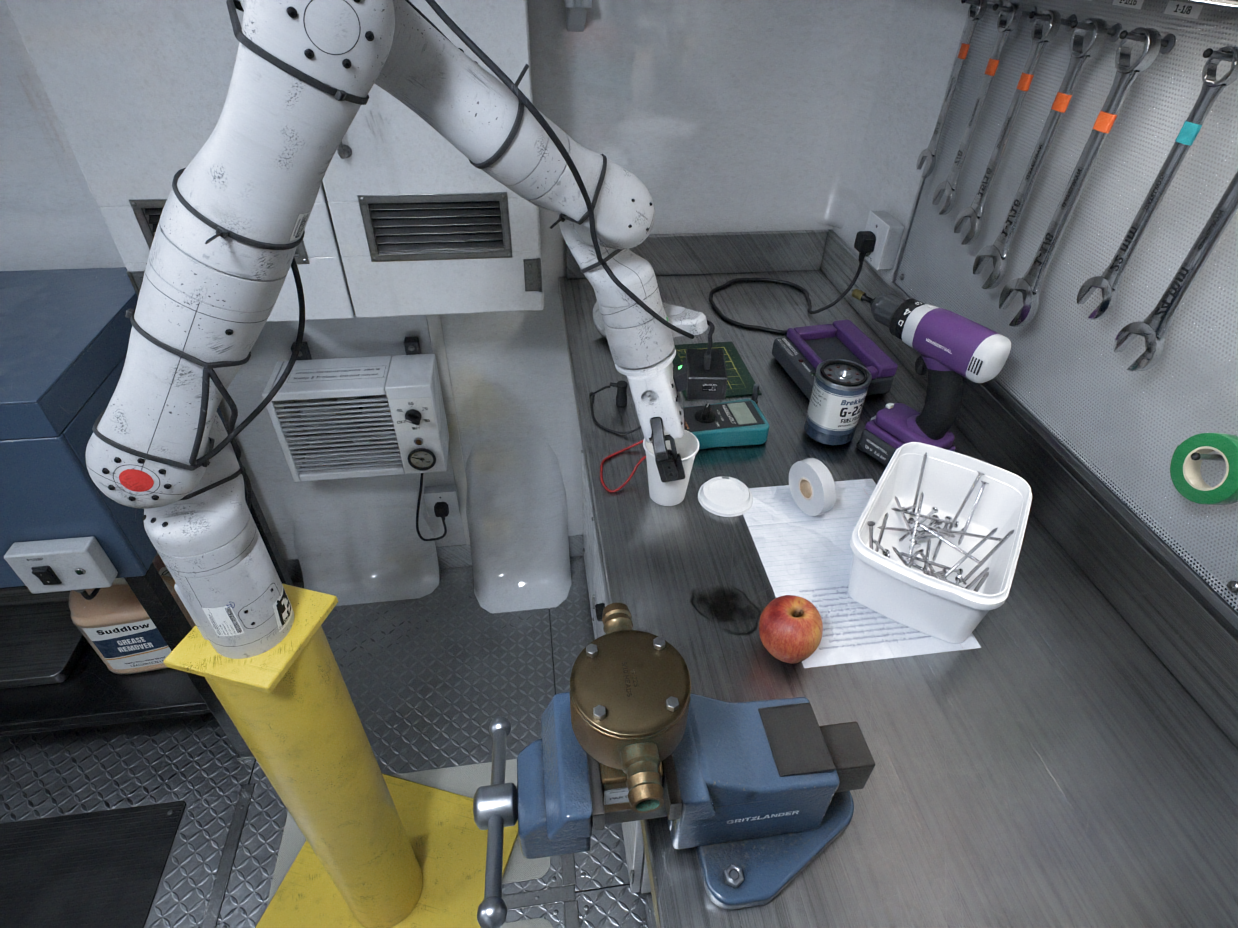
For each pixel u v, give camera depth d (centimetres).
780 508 94.9
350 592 194.1
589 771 51.7
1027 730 70.0
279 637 81.4
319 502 181.6
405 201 109.6
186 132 99.4
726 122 136.7
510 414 173.0
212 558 70.2
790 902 57.3
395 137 103.8
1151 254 74.3
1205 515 70.4
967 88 102.3
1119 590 81.8
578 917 134.4
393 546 193.2
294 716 85.9
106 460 59.4
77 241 133.0
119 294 120.9
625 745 45.6
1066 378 87.4
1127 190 76.7
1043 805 64.1
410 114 102.1
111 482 60.7
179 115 97.9
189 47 93.2
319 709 88.7
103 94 95.1
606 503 94.7
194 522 68.5
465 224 113.7
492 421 173.5
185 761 156.4
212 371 55.9
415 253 115.0
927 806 63.7
